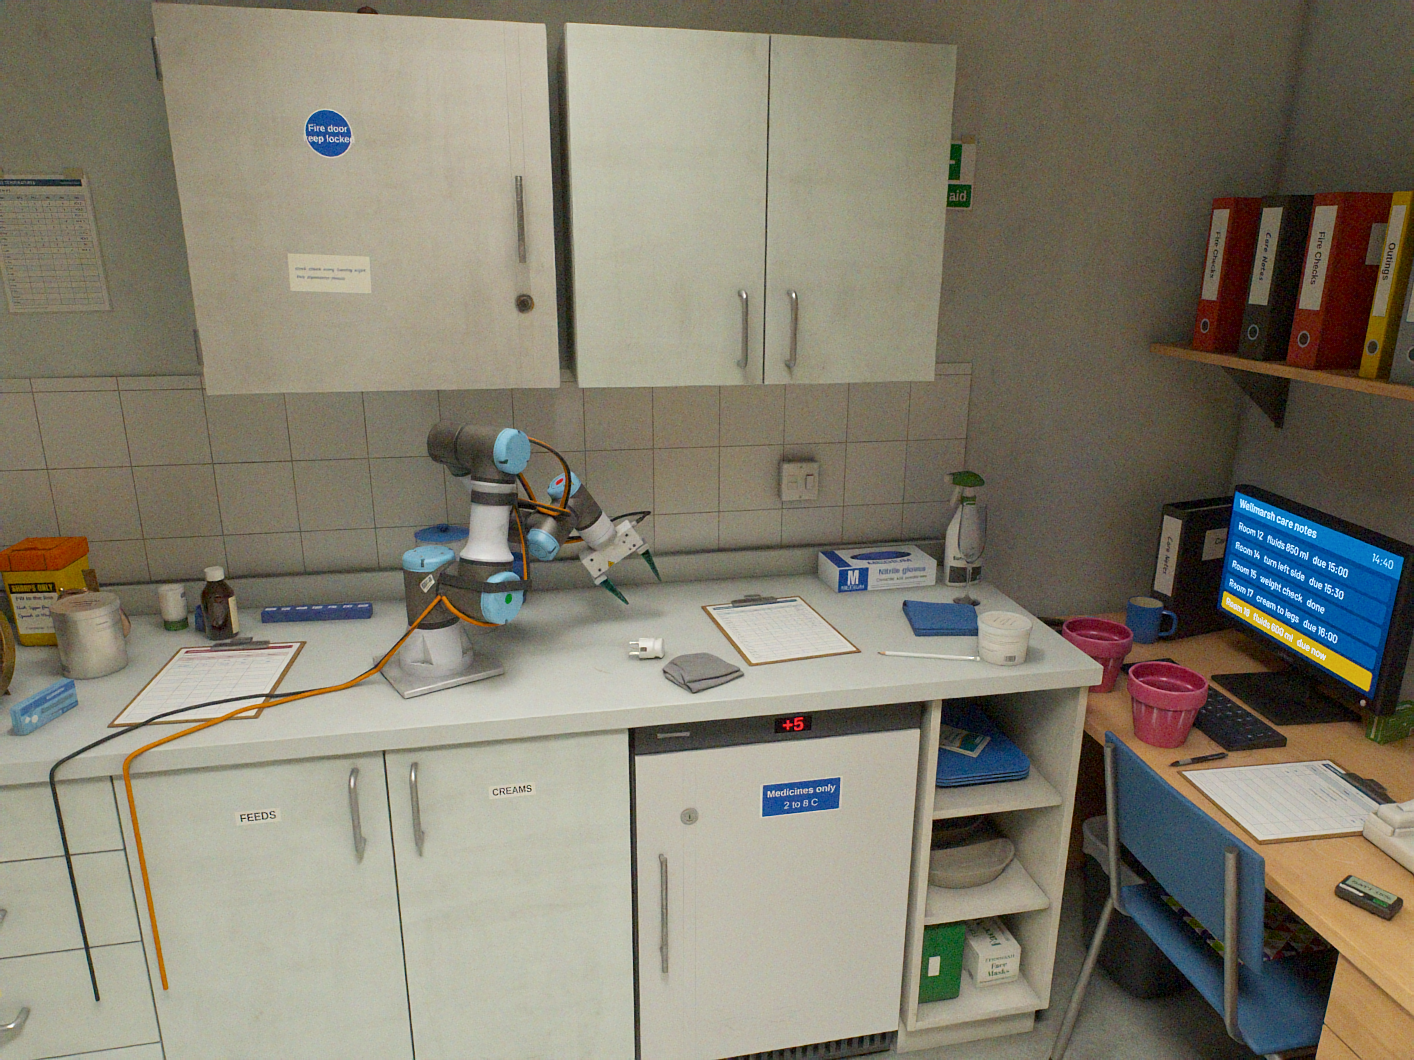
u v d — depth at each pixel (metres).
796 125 1.742
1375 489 2.098
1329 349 1.863
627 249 1.742
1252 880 1.451
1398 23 1.985
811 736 1.804
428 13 1.853
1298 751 1.855
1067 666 1.822
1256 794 1.700
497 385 1.783
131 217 1.846
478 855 1.686
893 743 1.843
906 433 2.293
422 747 1.609
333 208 1.645
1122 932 2.253
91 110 1.785
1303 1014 1.607
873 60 1.738
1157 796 1.649
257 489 2.026
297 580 2.061
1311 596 1.955
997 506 2.405
